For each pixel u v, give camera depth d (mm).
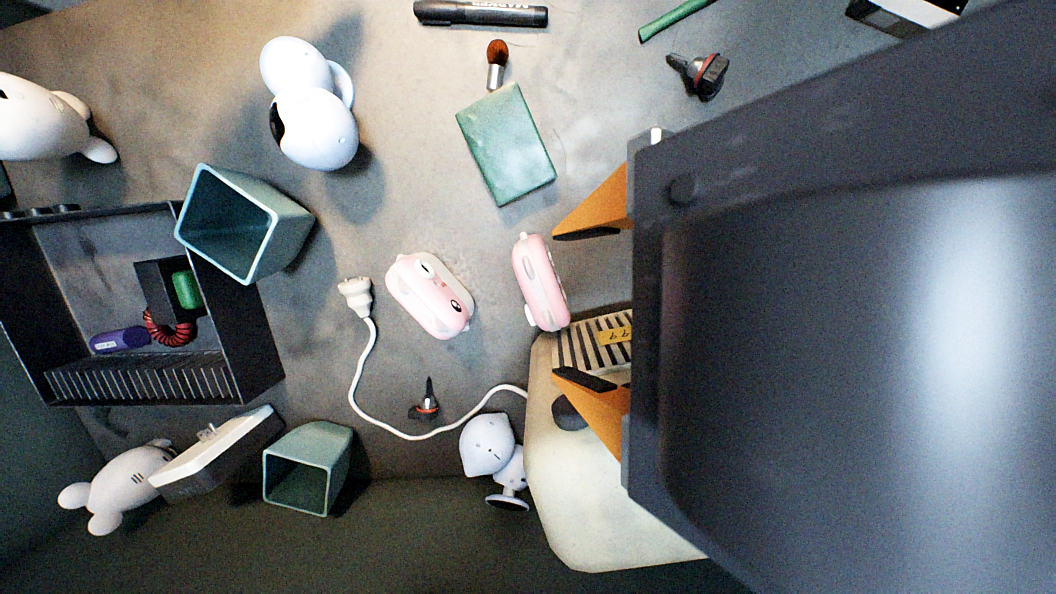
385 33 326
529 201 364
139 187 388
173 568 394
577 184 356
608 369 249
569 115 337
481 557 368
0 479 421
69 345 440
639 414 75
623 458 100
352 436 452
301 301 418
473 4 302
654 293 70
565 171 353
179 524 459
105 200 396
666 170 67
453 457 475
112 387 410
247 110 355
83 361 438
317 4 322
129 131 370
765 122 51
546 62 324
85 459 510
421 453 477
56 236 412
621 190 103
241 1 325
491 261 387
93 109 365
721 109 326
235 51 339
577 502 191
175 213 324
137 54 345
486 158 323
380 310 414
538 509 212
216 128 363
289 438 407
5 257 386
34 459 455
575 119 338
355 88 342
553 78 328
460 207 371
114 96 359
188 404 395
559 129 341
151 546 427
